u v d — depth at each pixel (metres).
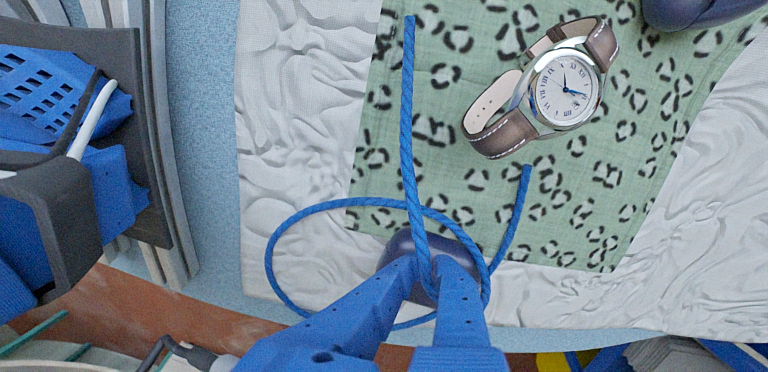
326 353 0.054
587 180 0.157
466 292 0.084
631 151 0.147
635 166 0.151
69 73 0.101
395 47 0.138
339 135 0.159
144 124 0.129
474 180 0.162
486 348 0.050
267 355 0.060
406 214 0.174
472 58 0.137
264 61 0.145
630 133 0.143
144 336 1.906
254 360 0.059
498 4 0.126
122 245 0.202
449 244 0.164
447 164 0.160
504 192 0.164
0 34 0.111
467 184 0.164
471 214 0.171
